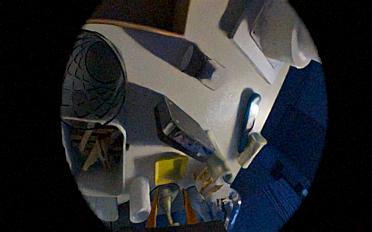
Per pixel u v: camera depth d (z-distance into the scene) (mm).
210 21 198
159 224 394
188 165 350
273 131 2397
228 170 223
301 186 3001
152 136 258
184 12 129
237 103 310
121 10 144
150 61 192
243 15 201
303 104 2153
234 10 202
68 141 163
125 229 114
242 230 951
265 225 1009
